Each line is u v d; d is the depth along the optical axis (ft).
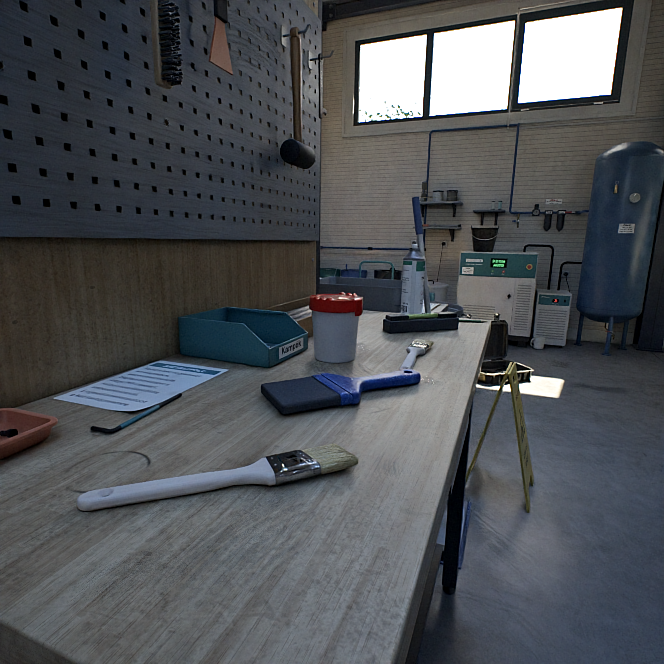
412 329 3.505
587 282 14.726
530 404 10.027
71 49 1.889
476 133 16.839
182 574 0.949
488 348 12.694
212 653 0.769
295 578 0.943
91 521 1.120
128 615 0.844
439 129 17.138
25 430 1.601
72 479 1.312
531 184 16.448
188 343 2.671
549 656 3.912
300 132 3.551
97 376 2.232
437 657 3.885
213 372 2.374
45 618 0.834
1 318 1.782
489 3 15.791
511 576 4.844
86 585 0.915
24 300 1.860
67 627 0.816
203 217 2.788
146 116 2.295
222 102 2.857
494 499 6.292
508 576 4.843
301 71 3.804
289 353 2.669
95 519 1.128
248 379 2.271
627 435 8.479
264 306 3.705
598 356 14.428
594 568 4.984
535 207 16.190
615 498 6.366
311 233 4.295
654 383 11.702
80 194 1.990
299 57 3.437
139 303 2.443
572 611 4.395
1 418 1.643
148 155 2.332
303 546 1.042
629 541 5.448
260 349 2.465
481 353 2.891
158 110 2.367
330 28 18.201
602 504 6.214
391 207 18.618
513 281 15.143
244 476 1.283
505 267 15.148
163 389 2.095
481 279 15.534
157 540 1.054
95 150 2.040
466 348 3.012
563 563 5.054
